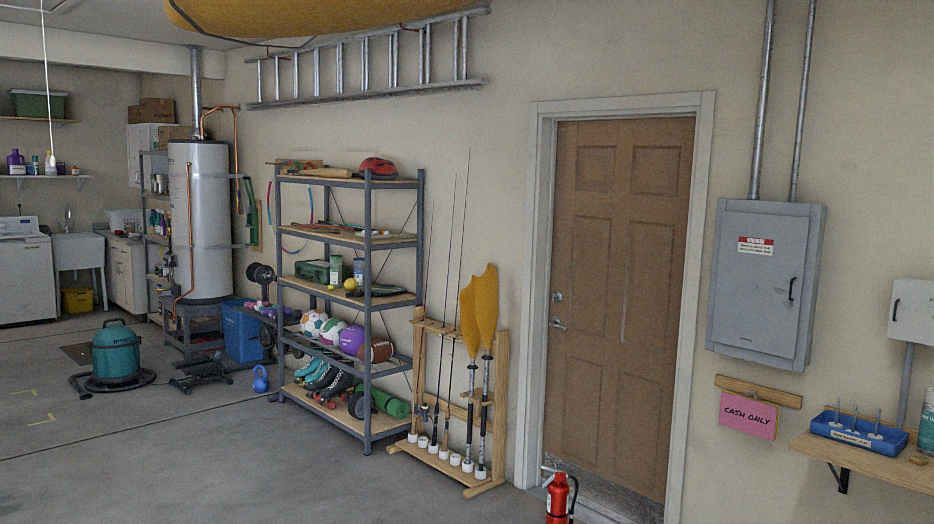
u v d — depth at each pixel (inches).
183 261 223.59
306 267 175.52
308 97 179.91
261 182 220.24
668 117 112.32
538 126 128.06
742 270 96.36
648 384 120.40
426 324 151.46
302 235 167.48
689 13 103.25
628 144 118.63
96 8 167.14
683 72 104.88
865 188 87.24
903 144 83.62
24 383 196.00
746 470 103.03
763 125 94.30
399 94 153.62
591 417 130.67
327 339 172.38
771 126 95.51
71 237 288.20
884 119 84.92
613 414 126.48
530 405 136.93
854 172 88.04
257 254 227.54
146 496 133.43
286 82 201.37
